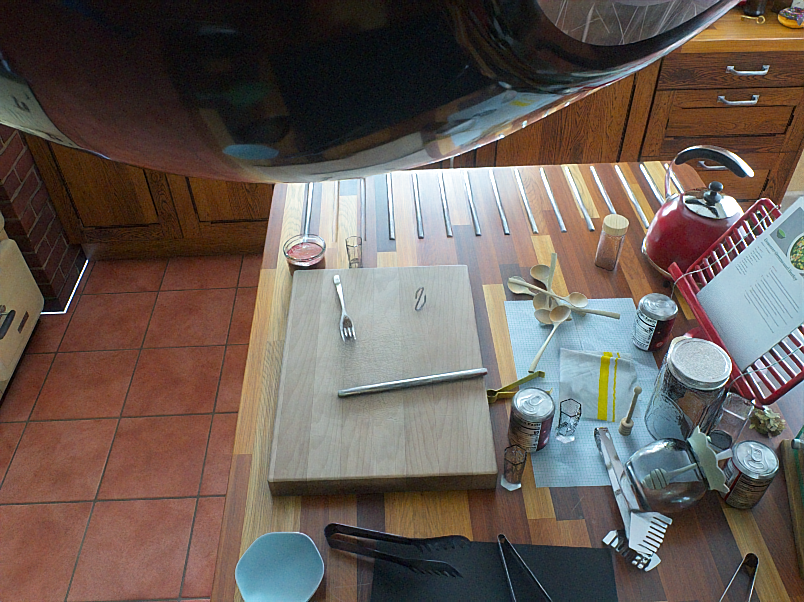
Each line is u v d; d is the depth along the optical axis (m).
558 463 1.083
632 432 1.124
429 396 1.129
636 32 0.141
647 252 1.400
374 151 0.153
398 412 1.107
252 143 0.135
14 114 0.127
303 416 1.104
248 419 1.157
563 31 0.123
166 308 2.679
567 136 2.526
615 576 0.948
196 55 0.104
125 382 2.408
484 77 0.123
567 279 1.400
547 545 0.982
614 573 0.951
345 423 1.092
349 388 1.130
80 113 0.120
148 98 0.114
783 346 1.058
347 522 1.016
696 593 0.928
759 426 1.120
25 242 2.435
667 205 1.368
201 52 0.104
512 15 0.109
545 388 1.194
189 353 2.504
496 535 0.997
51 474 2.136
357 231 1.527
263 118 0.125
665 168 1.693
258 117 0.124
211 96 0.115
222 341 2.545
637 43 0.145
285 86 0.115
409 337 1.227
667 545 0.980
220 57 0.106
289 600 0.921
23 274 2.356
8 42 0.100
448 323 1.251
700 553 0.969
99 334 2.582
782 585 0.932
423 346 1.211
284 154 0.143
